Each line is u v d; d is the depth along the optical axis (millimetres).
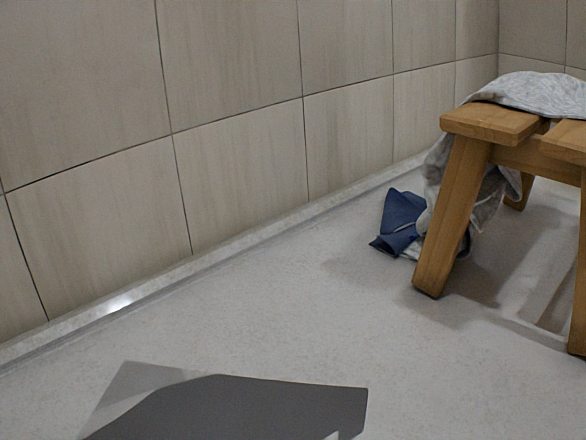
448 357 548
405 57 964
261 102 757
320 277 718
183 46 634
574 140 435
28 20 476
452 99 1136
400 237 753
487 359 537
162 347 596
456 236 595
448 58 1073
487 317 605
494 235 789
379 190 969
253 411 498
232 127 736
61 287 620
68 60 531
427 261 639
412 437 451
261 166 800
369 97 927
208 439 465
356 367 549
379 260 747
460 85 1144
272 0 704
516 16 1151
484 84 1229
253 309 659
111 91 586
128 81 598
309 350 580
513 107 530
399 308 640
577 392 466
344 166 940
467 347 560
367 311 640
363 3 835
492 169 702
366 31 863
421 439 447
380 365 548
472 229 714
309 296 678
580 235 476
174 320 645
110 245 656
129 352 588
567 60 1091
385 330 603
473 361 537
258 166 796
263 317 642
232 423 484
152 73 617
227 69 695
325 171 908
